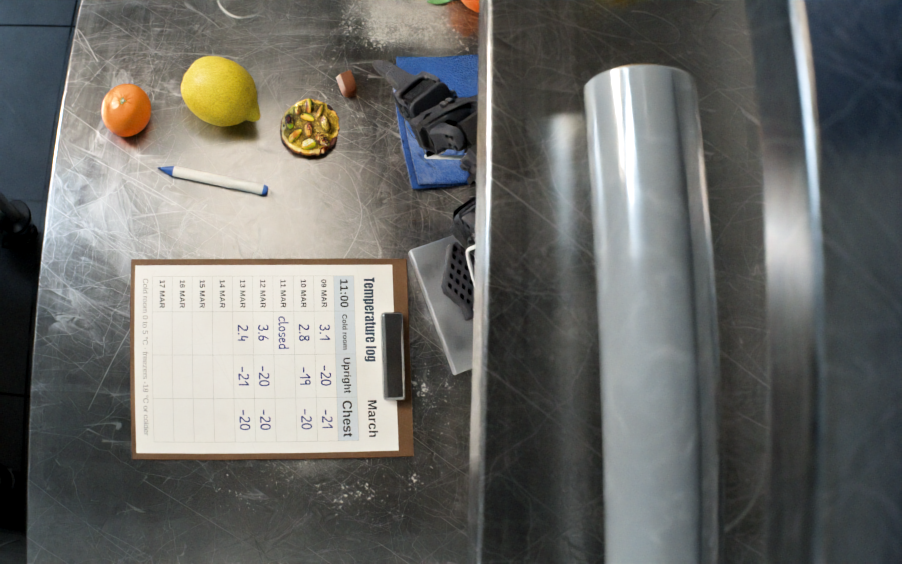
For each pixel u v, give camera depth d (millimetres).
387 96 1136
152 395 1014
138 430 1004
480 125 619
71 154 1048
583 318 591
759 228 628
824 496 214
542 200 600
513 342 579
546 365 580
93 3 1086
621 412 529
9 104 1893
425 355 1087
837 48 238
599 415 581
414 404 1074
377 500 1045
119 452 999
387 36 1150
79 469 986
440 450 1070
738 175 632
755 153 639
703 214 547
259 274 1062
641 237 536
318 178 1101
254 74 1109
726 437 595
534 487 565
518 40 618
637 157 544
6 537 1577
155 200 1059
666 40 641
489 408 569
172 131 1077
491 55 612
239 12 1120
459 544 1053
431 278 1085
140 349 1021
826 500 213
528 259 591
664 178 539
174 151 1073
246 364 1041
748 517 588
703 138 632
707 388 524
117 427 1004
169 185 1065
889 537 215
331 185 1102
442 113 906
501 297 583
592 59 626
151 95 1080
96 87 1068
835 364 220
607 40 631
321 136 1087
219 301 1048
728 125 638
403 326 1075
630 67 555
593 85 572
